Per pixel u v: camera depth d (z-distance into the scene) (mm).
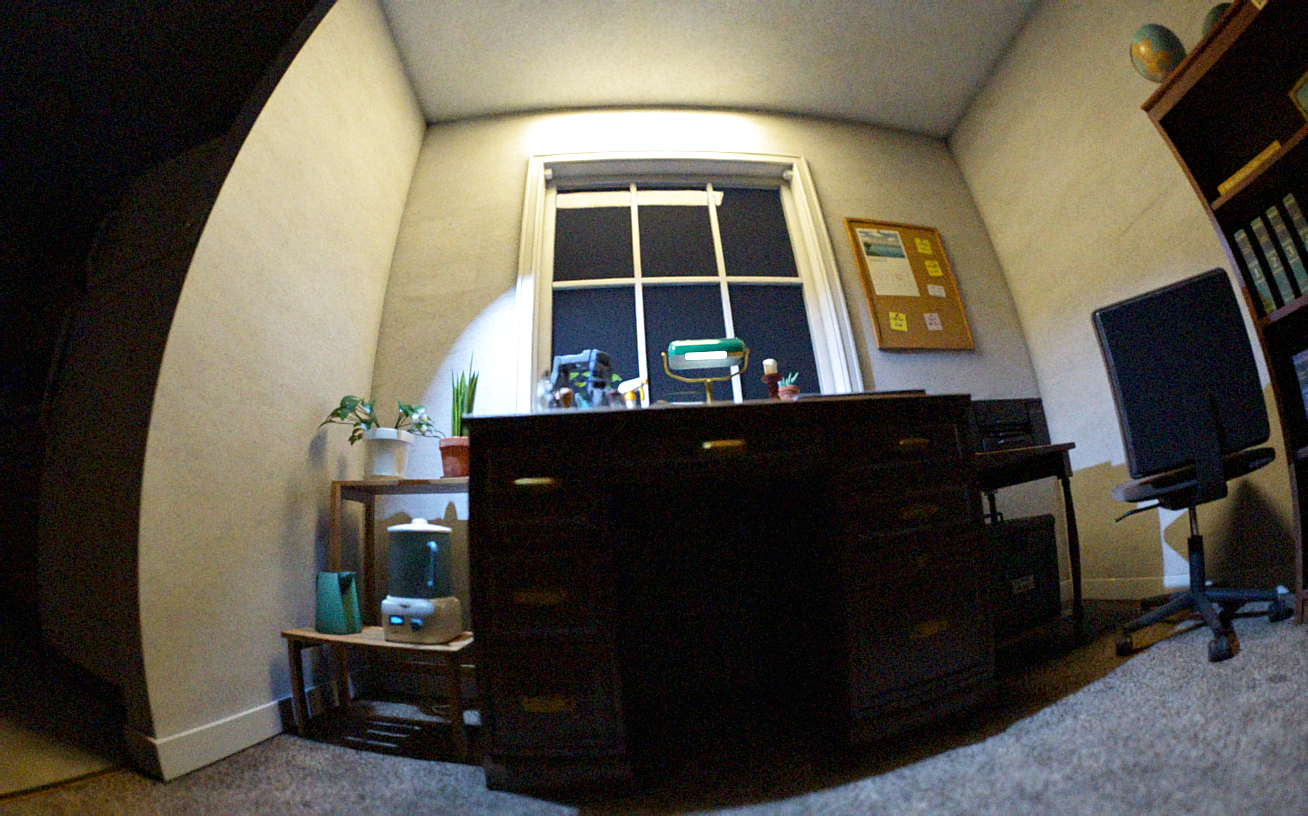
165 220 812
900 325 1701
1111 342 789
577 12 1435
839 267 1766
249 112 771
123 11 565
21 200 896
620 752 757
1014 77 1443
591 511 878
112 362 695
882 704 806
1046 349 1640
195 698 544
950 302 1756
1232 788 169
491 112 1886
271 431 959
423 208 1733
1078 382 1468
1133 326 743
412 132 1715
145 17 673
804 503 1088
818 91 1868
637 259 1803
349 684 1122
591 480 893
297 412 1077
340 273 1287
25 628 557
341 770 672
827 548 953
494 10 1362
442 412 1515
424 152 1821
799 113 2015
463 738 838
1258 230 465
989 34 1368
